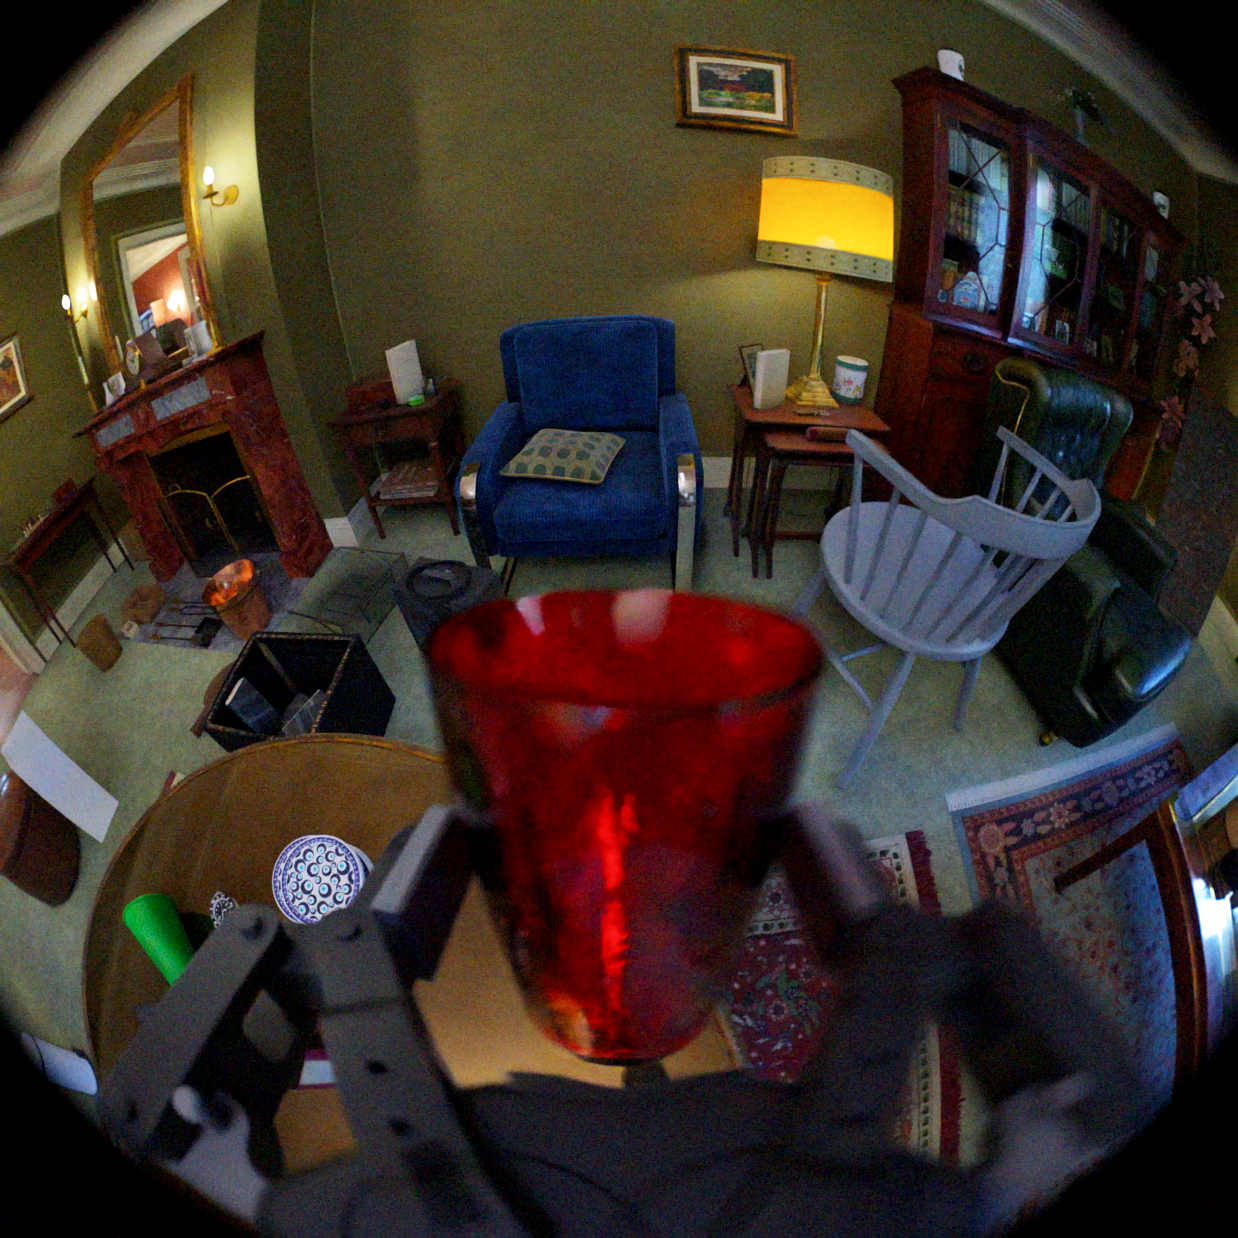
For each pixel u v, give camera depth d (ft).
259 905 0.173
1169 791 2.422
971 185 3.376
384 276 5.137
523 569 5.985
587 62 3.220
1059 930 2.009
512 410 5.618
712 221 4.734
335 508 6.228
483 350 5.987
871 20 2.146
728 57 3.013
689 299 5.478
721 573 5.769
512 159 4.174
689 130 3.890
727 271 5.181
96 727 3.730
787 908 2.841
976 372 4.577
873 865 0.246
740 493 5.672
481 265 5.161
